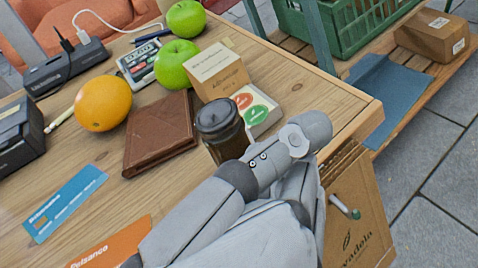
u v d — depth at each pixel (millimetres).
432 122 1217
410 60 1328
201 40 669
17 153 472
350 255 378
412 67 1290
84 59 679
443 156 1096
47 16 2097
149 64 590
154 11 2089
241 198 138
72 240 354
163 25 787
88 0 2109
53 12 2119
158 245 116
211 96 440
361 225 380
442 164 1072
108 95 473
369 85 1266
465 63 1424
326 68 804
